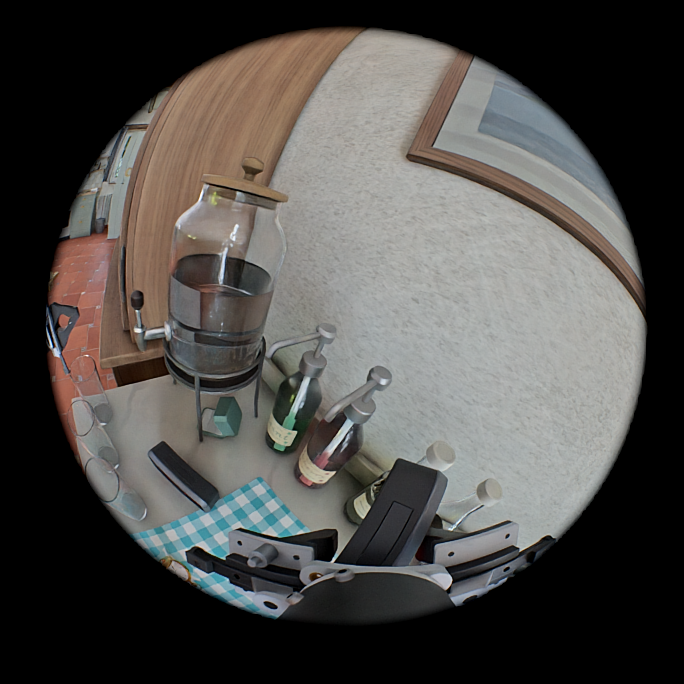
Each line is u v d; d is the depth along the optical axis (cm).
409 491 11.0
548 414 20.7
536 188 17.0
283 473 34.9
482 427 26.9
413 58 19.2
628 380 11.2
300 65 25.0
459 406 28.9
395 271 32.2
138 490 17.6
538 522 18.7
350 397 19.7
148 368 43.2
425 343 31.1
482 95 16.3
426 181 26.7
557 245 18.0
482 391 26.7
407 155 25.8
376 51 22.2
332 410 18.1
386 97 26.0
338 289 39.1
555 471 18.9
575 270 17.0
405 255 30.9
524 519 21.0
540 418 21.5
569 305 18.2
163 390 36.3
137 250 30.1
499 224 22.3
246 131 31.9
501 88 13.3
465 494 28.8
